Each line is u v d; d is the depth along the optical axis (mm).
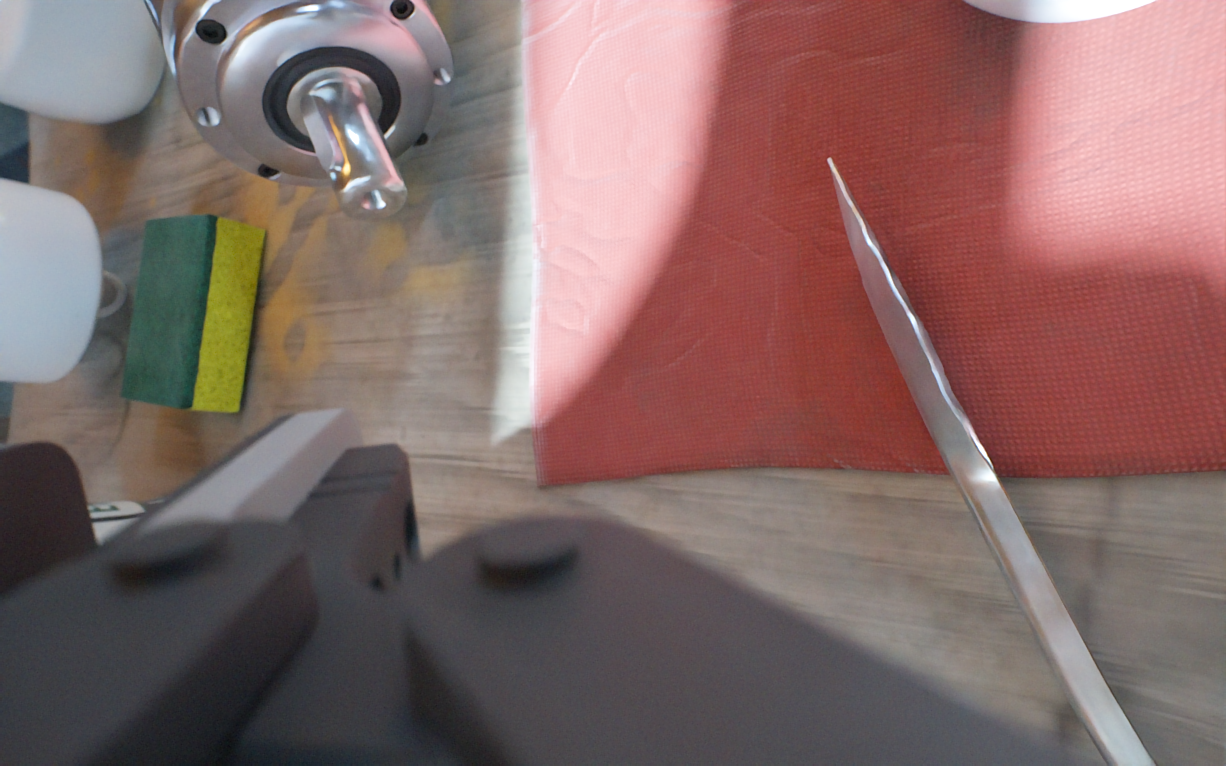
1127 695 169
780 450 215
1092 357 175
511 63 288
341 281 334
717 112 236
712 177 235
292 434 63
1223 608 162
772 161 225
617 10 260
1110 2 155
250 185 380
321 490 59
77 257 377
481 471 280
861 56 213
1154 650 167
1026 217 186
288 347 351
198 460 385
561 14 273
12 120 3006
